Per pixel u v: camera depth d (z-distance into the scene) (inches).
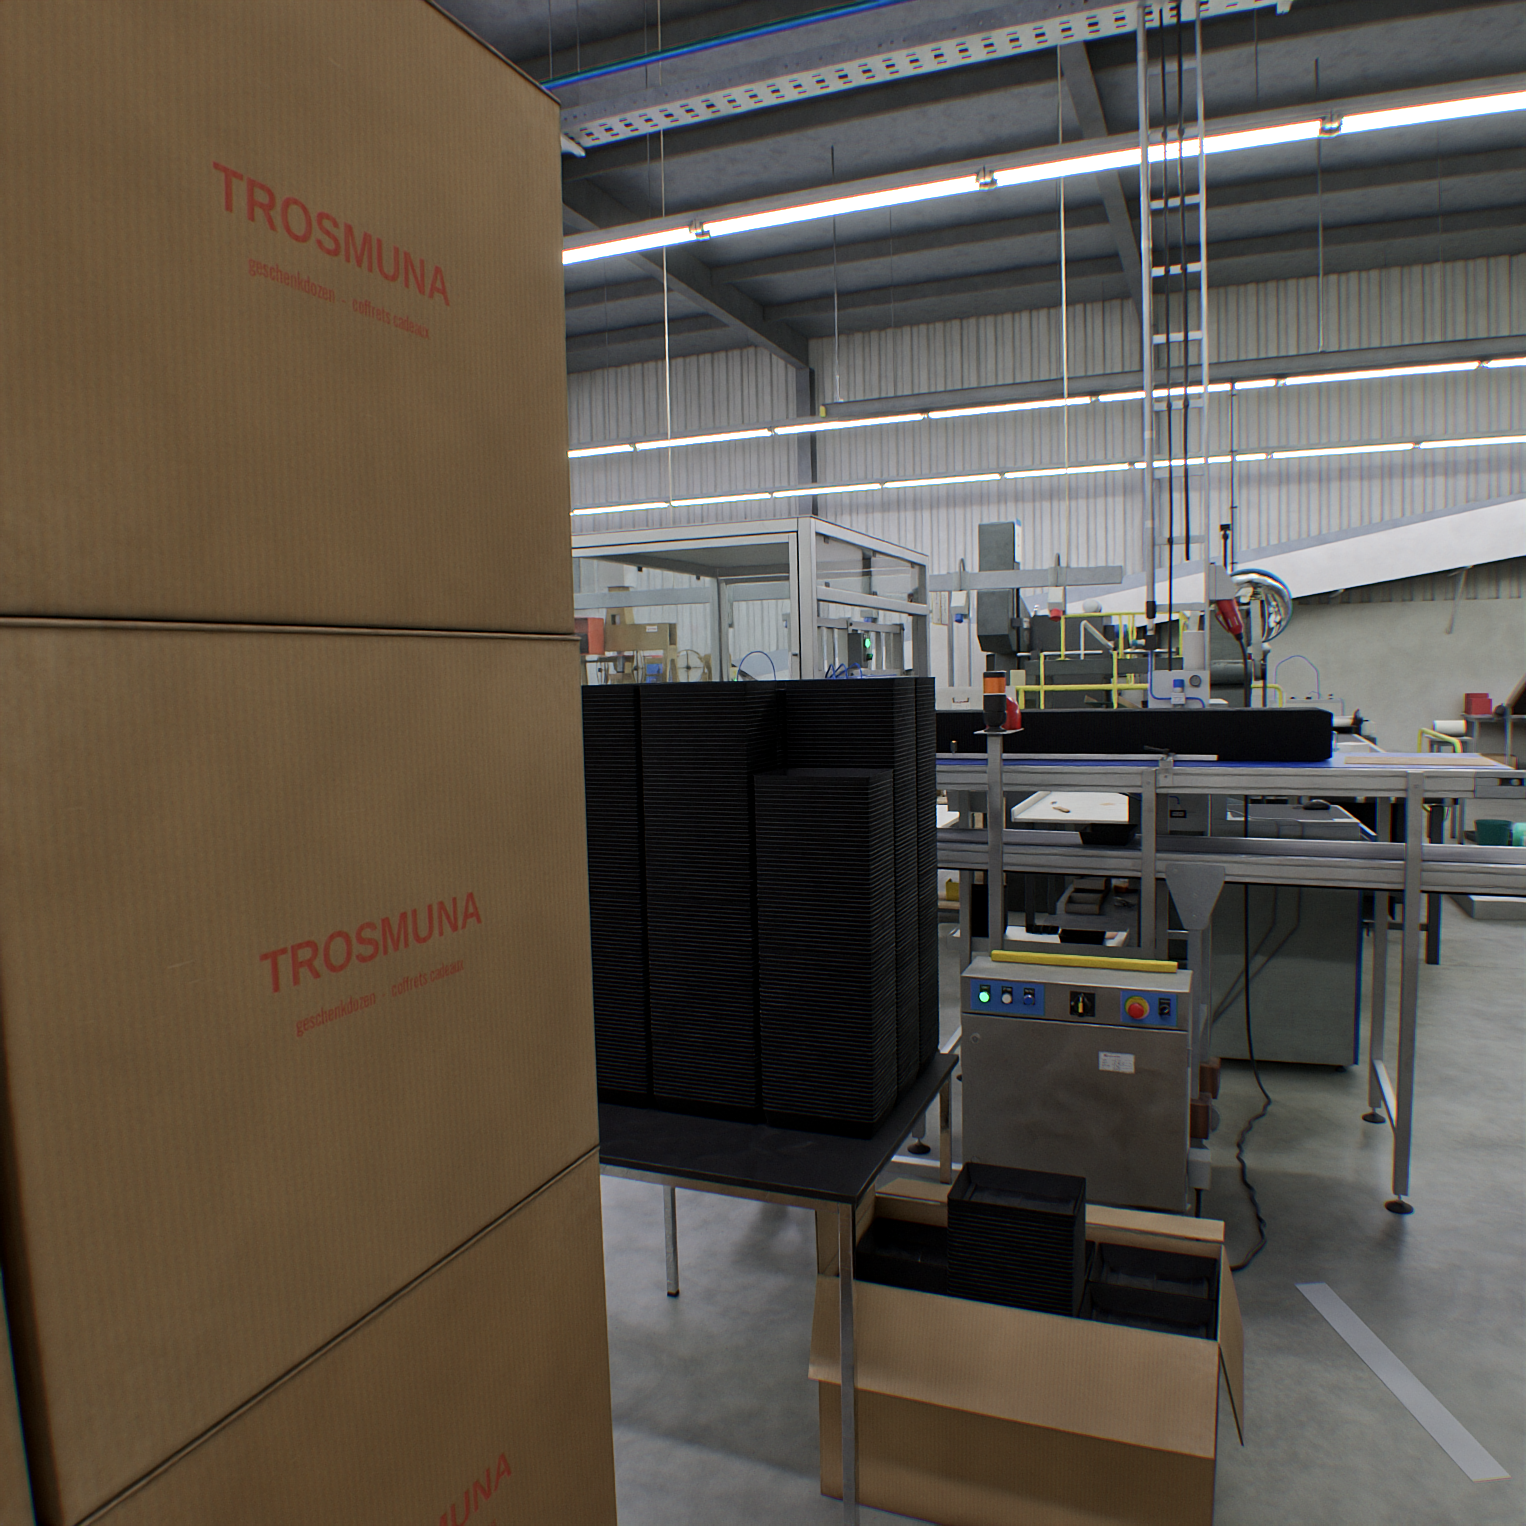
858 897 84.88
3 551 23.15
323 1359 31.44
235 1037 28.65
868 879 84.55
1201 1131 141.66
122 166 25.39
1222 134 195.35
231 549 28.69
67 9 23.91
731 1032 89.80
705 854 89.39
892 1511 85.67
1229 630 164.45
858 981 85.43
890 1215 99.79
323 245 31.32
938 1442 83.73
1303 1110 162.47
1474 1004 208.98
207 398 27.88
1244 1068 180.57
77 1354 24.33
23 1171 23.32
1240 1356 83.90
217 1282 28.00
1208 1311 82.56
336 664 31.90
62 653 24.17
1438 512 552.04
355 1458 32.51
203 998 27.72
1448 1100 163.62
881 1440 85.48
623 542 138.98
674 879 90.60
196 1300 27.39
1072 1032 118.98
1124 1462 78.51
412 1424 34.91
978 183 214.10
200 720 27.60
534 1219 41.25
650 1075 93.60
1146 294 163.25
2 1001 22.98
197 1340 27.38
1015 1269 81.42
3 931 22.98
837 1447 86.96
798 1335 110.48
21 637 23.30
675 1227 117.87
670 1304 116.59
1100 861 145.81
